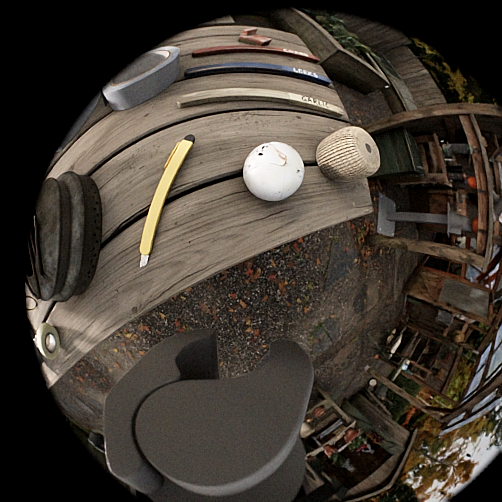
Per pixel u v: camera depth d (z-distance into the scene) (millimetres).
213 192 131
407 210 2036
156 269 119
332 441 1079
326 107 141
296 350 93
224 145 117
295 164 119
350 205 228
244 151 131
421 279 2440
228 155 124
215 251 149
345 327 1757
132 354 625
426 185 1687
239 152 128
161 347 53
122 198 75
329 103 151
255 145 134
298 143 157
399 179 1239
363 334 2082
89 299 66
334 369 1957
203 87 64
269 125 130
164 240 117
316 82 124
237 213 150
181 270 134
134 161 68
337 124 172
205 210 132
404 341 2781
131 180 75
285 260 1118
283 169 115
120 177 64
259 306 1110
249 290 1039
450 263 2442
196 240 136
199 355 78
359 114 1066
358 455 2299
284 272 1141
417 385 3828
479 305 1238
